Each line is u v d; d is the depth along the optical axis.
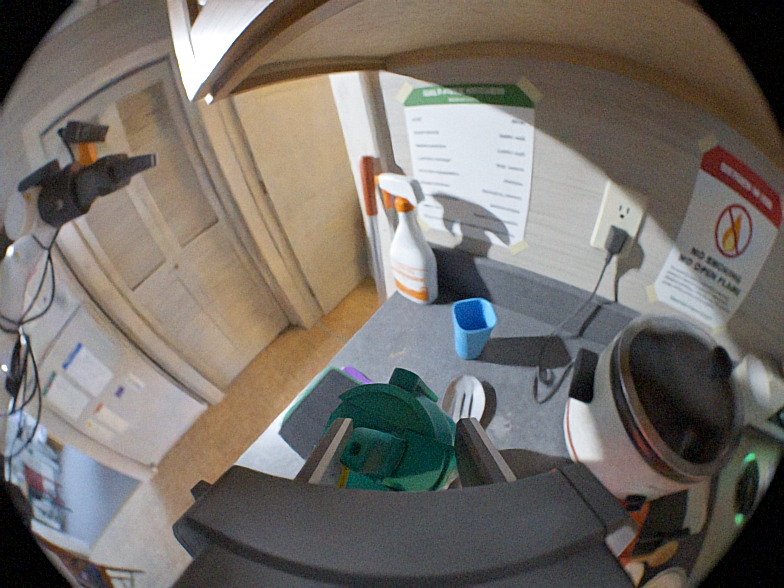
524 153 0.284
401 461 0.096
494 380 0.378
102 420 0.628
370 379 0.425
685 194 0.136
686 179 0.124
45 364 0.325
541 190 0.305
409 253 0.458
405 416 0.108
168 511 0.750
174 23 0.062
